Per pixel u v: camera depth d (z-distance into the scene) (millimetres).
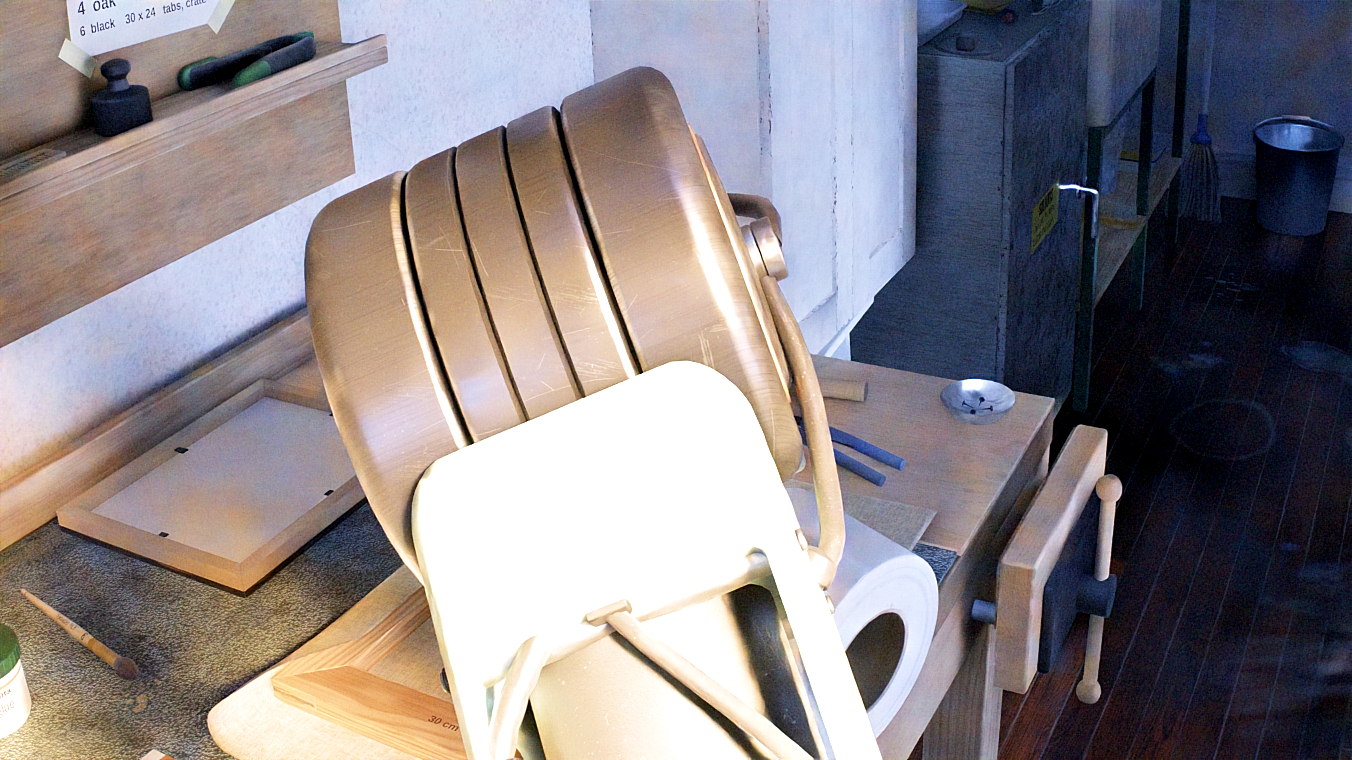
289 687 1061
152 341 1479
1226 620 2546
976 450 1377
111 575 1240
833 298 2346
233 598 1205
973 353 2725
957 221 2658
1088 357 3270
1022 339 2800
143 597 1208
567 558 310
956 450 1380
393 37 1760
